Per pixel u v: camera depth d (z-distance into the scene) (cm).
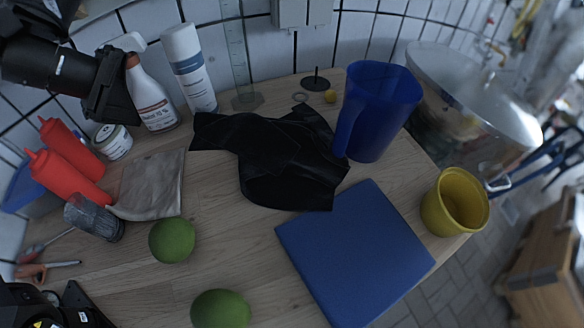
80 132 30.8
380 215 27.5
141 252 22.7
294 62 49.0
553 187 137.4
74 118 27.5
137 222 25.3
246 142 33.9
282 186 30.7
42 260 16.2
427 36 57.0
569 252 43.7
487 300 81.8
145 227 25.1
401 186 31.8
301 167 30.8
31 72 6.8
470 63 42.2
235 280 22.5
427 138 42.2
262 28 37.7
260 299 21.4
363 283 22.0
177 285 21.0
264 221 27.5
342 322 19.2
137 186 28.6
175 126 37.1
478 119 28.7
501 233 109.5
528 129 28.2
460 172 26.5
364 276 22.6
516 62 112.4
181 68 27.7
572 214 58.4
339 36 47.0
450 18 52.1
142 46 22.5
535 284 53.9
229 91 45.2
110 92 17.6
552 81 86.1
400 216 27.8
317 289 21.6
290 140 33.8
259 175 30.8
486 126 28.2
